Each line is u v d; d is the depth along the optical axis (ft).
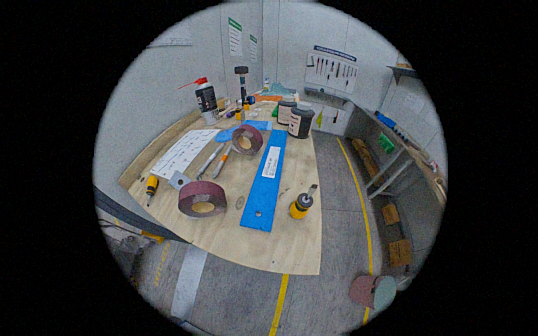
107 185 0.366
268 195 0.718
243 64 2.772
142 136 0.818
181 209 0.454
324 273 2.123
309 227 0.606
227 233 0.572
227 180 0.829
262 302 1.641
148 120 0.840
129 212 0.663
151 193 0.644
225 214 0.651
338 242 2.704
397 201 3.101
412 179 2.352
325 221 3.215
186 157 1.013
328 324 0.932
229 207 0.685
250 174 0.874
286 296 1.763
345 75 3.754
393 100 2.983
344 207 3.509
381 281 0.962
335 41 2.420
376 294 0.785
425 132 1.470
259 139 0.867
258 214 0.663
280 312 1.423
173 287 1.409
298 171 0.904
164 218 0.565
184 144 1.192
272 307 1.538
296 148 1.113
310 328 0.948
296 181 0.837
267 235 0.578
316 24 1.917
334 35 2.149
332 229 3.013
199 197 0.451
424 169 1.093
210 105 1.313
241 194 0.753
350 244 2.595
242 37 1.890
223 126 1.468
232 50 1.875
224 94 2.502
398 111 2.849
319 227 0.602
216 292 1.695
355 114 5.140
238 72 1.400
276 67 4.459
